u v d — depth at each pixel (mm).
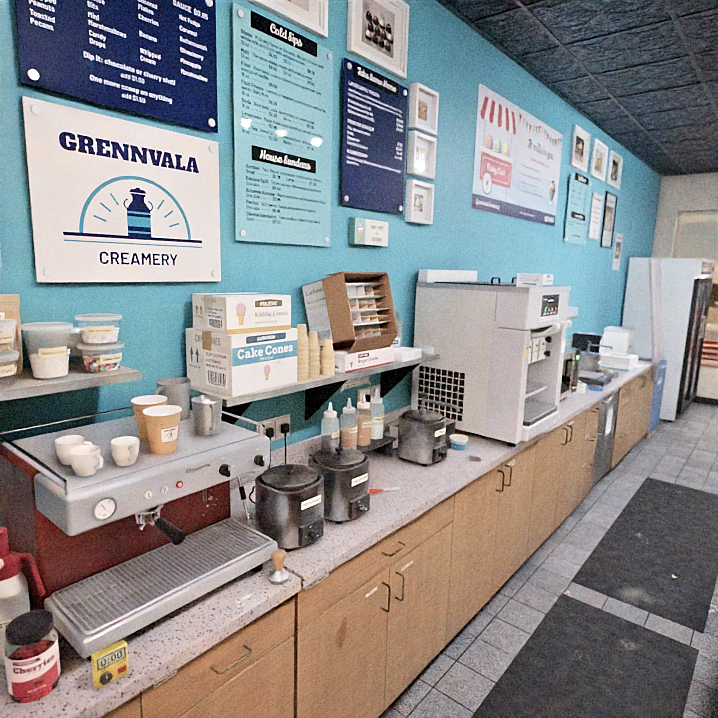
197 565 1365
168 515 1466
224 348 1655
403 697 2184
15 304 1366
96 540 1313
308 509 1618
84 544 1291
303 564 1546
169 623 1278
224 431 1495
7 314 1347
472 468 2329
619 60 3411
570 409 3376
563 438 3312
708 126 4857
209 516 1577
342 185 2299
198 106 1717
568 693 2225
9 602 1114
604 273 5771
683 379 6220
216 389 1707
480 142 3233
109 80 1493
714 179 6969
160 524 1238
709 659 2448
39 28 1345
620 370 4754
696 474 4722
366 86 2335
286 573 1474
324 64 2123
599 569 3162
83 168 1471
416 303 2860
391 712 2108
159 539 1453
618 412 4424
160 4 1577
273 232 2032
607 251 5749
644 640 2558
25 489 1217
